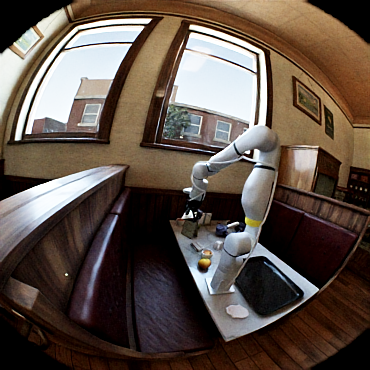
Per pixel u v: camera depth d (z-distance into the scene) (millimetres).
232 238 463
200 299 1024
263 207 427
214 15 661
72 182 309
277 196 1322
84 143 928
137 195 1151
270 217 1305
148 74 902
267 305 389
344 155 2088
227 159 527
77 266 227
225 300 446
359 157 2129
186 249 841
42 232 110
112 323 187
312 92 1349
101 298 192
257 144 402
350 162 2312
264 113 1279
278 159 1461
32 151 770
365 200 1856
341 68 753
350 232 536
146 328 389
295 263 892
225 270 475
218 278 495
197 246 857
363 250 966
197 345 307
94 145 958
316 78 1373
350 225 571
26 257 81
